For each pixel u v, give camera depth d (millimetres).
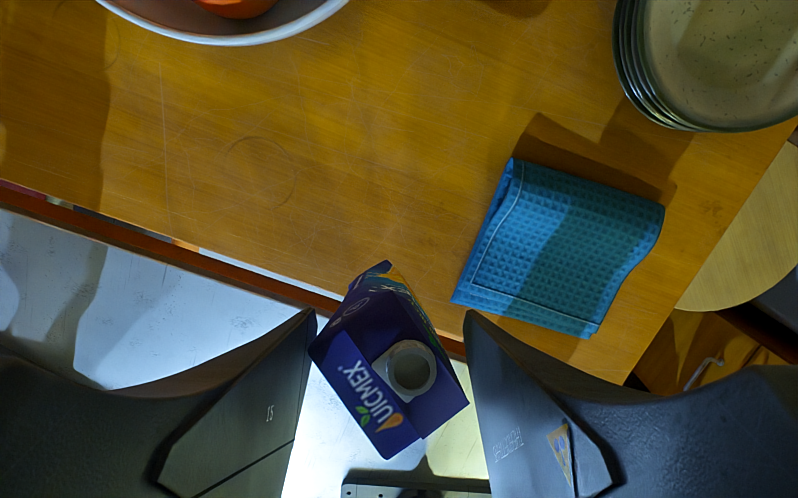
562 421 69
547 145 354
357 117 349
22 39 334
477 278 390
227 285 426
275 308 434
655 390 1197
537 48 329
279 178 367
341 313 145
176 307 436
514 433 95
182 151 361
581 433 63
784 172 677
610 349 419
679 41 283
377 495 505
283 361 108
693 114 289
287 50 333
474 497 504
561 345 418
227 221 381
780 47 283
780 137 348
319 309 446
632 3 282
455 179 365
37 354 458
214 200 375
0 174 371
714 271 736
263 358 92
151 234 1288
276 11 287
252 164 364
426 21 324
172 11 274
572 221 351
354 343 130
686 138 350
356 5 321
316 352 130
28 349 456
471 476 506
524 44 328
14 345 455
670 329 1221
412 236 383
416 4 320
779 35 281
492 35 326
